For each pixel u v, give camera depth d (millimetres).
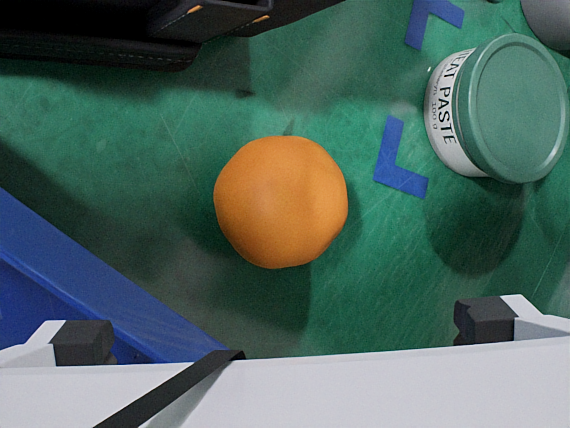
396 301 389
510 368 93
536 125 383
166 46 277
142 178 317
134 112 314
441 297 405
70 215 302
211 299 335
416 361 98
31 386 96
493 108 366
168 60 298
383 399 88
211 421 85
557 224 454
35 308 287
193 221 330
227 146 337
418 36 391
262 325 349
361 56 373
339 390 91
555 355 96
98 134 307
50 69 295
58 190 299
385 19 381
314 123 360
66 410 89
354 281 375
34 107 293
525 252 439
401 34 386
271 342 352
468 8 411
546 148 388
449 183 406
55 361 138
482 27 416
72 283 229
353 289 375
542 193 446
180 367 102
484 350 100
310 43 358
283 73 351
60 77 298
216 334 337
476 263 418
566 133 393
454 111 371
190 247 329
